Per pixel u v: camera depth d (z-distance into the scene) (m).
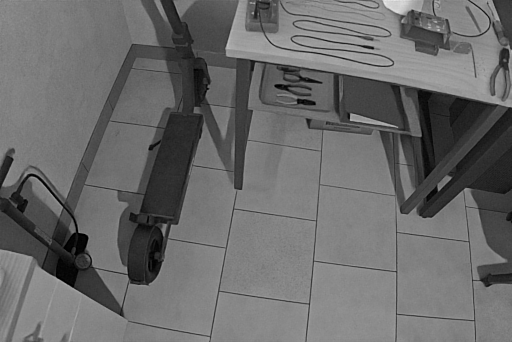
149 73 1.916
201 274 1.453
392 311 1.421
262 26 0.897
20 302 0.601
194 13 1.683
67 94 1.353
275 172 1.683
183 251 1.492
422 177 1.499
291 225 1.570
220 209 1.586
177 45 1.453
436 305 1.437
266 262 1.491
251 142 1.749
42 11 1.090
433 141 1.817
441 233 1.587
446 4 1.080
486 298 1.456
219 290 1.430
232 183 1.646
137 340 1.321
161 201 1.433
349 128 1.775
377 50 0.950
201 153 1.707
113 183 1.613
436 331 1.388
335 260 1.509
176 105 1.827
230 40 0.934
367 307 1.425
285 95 1.613
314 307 1.417
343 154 1.748
